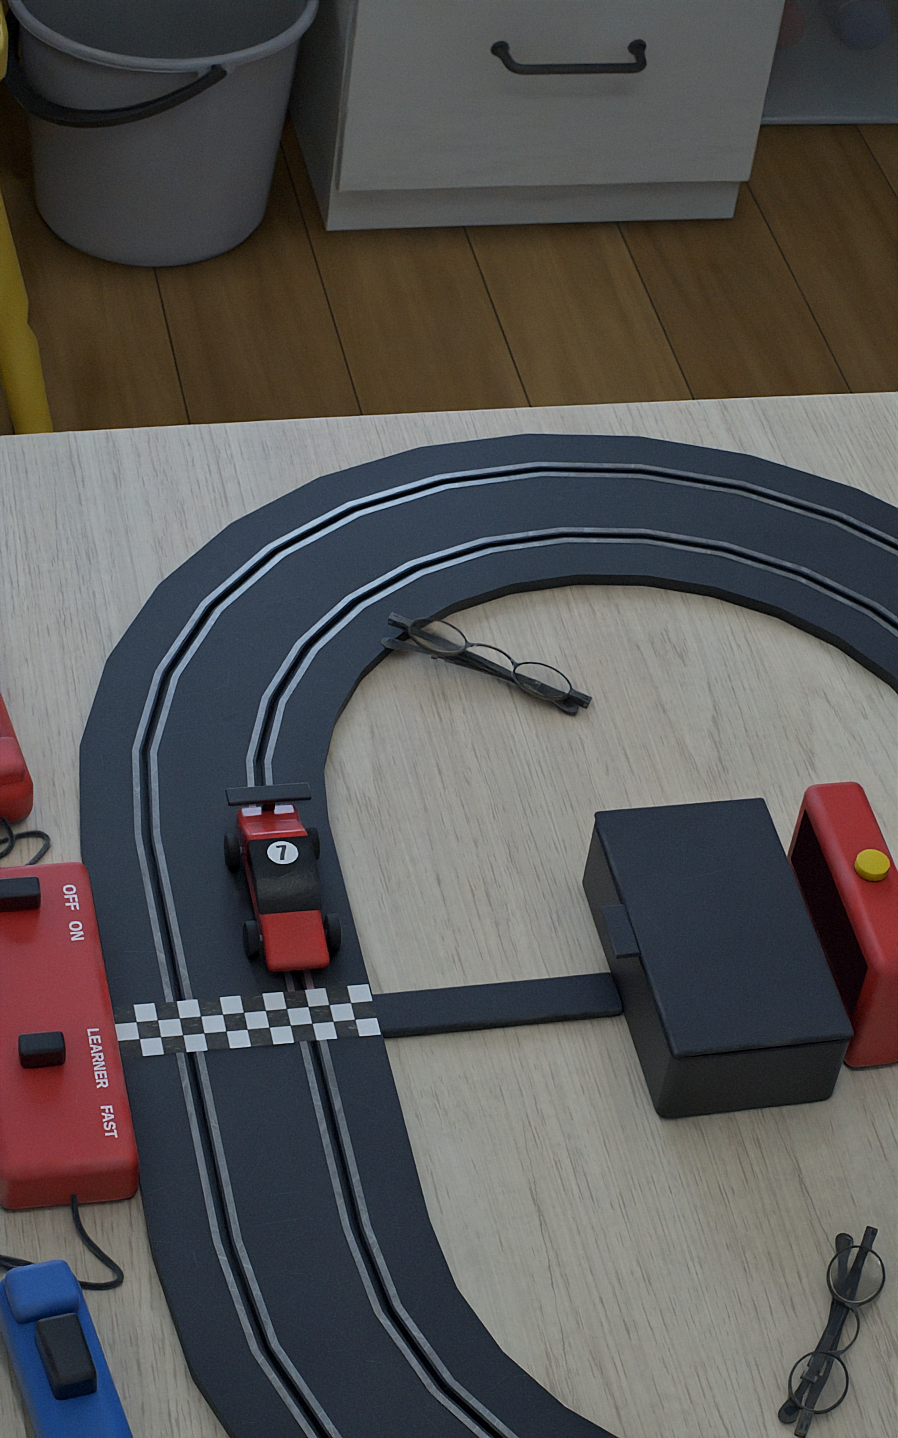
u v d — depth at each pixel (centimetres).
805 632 156.9
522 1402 119.4
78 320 259.6
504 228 276.8
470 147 266.8
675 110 268.5
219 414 252.0
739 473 164.8
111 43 273.4
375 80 259.3
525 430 166.7
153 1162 126.3
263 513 157.9
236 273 267.0
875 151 294.3
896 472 167.8
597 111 266.8
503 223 277.0
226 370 256.5
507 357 262.1
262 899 135.1
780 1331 124.2
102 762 143.3
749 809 139.8
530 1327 123.1
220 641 150.3
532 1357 122.0
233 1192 125.6
